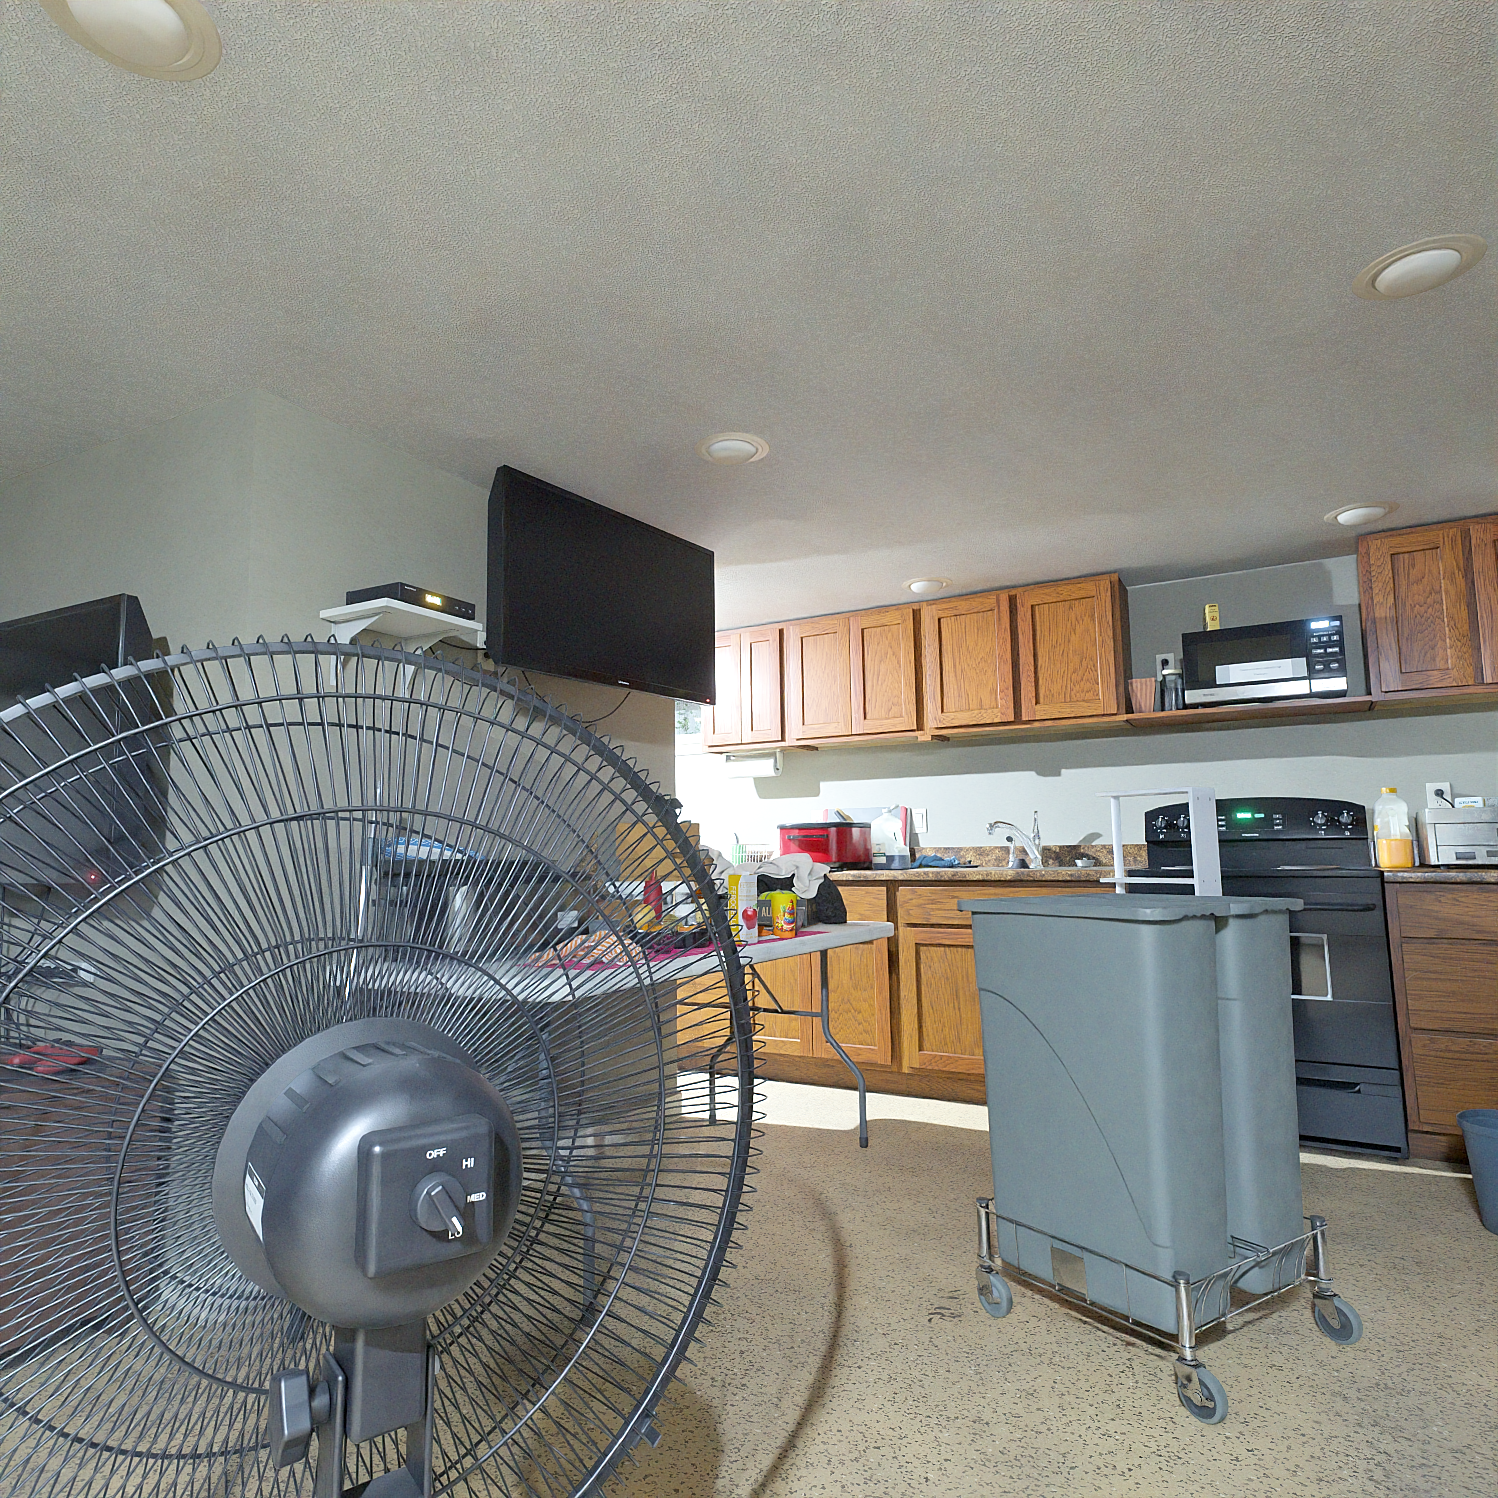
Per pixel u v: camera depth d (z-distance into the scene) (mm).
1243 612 4046
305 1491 1576
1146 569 4015
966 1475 1582
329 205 1737
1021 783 4428
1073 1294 2208
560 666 2813
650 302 2038
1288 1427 1714
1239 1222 1971
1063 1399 1794
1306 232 1858
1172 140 1612
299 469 2472
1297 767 3901
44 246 1856
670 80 1468
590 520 2968
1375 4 1375
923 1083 3981
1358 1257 2413
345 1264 597
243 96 1498
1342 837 3683
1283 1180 2004
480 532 3010
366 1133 613
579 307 2053
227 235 1820
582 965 2233
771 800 5057
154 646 2500
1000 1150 2110
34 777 651
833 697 4583
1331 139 1623
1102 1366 1906
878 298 2036
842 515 3317
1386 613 3526
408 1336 662
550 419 2568
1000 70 1462
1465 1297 2209
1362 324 2185
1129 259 1924
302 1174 602
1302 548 3779
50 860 2266
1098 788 4263
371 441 2673
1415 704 3726
